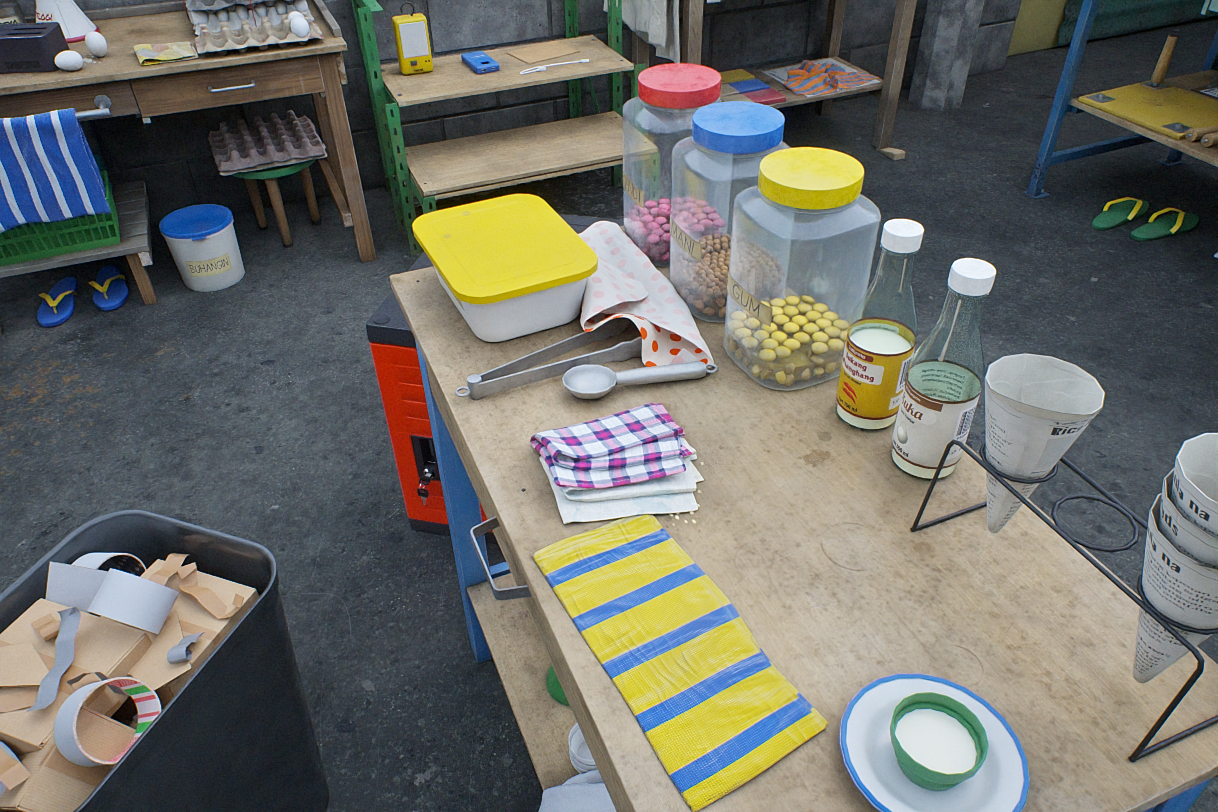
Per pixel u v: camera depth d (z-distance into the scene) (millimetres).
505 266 1003
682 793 603
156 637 1065
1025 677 670
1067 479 1900
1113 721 642
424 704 1508
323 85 2347
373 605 1673
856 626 708
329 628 1634
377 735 1466
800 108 3560
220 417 2115
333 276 2613
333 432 2065
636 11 2757
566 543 777
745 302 919
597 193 3008
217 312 2473
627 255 1141
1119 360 2222
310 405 2144
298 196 2983
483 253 1027
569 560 762
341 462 1984
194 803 1033
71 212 2211
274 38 2233
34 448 2041
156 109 2231
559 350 990
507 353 1007
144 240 2424
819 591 736
